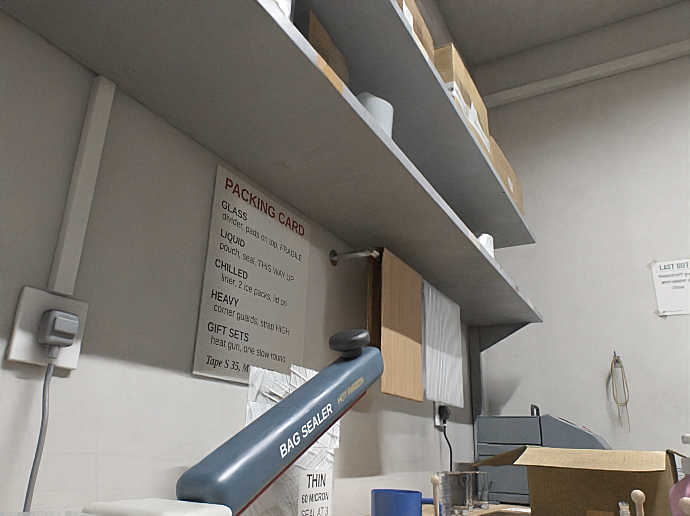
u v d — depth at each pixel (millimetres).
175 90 776
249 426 535
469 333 2134
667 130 2241
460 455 1858
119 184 759
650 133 2271
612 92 2407
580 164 2378
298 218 1151
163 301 799
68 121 702
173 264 827
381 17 1057
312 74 732
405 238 1284
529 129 2551
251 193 1018
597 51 2503
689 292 2021
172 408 786
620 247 2191
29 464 599
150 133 823
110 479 683
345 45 1133
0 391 583
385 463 1355
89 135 708
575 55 2552
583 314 2182
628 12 2445
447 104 1313
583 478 1016
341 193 1070
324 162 956
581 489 1012
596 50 2507
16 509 581
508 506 1562
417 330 1354
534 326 2262
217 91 775
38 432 612
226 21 646
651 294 2083
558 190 2391
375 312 1239
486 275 1529
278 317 1038
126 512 383
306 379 799
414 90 1266
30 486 560
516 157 2540
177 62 719
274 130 865
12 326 604
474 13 2481
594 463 936
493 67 2757
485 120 1723
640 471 876
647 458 935
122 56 711
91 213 713
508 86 2679
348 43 1127
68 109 705
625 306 2115
